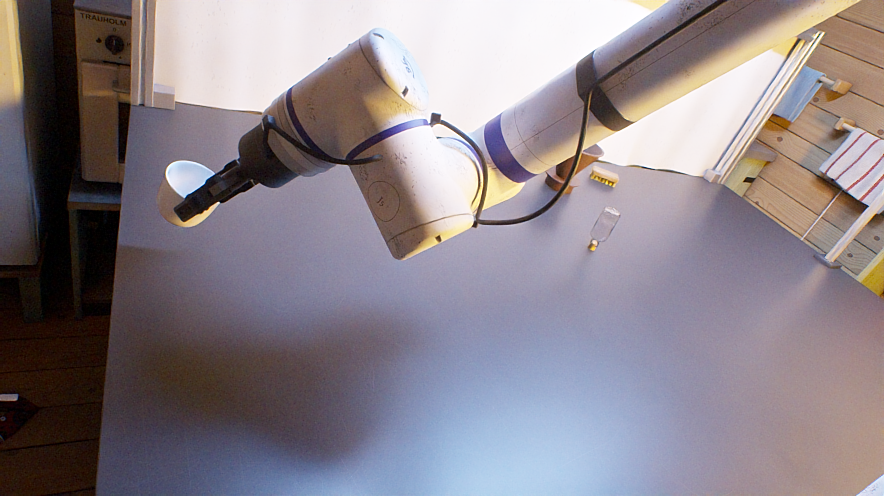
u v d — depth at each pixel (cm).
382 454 61.1
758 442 84.0
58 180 173.6
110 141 133.1
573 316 96.1
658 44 46.9
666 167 190.4
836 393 103.5
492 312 89.5
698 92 171.3
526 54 140.4
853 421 97.4
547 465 67.3
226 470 53.9
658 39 46.8
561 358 85.4
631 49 50.7
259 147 61.2
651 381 88.0
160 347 63.2
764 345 109.7
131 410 55.8
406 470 60.4
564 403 77.3
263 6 109.8
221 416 58.6
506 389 75.9
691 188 181.3
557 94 56.2
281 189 99.5
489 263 101.6
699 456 77.2
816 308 133.4
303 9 114.0
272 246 85.1
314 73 57.4
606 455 71.8
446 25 127.1
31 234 132.0
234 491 52.5
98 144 132.5
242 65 115.0
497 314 89.5
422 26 126.0
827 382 105.8
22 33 113.8
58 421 131.1
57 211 173.0
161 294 69.8
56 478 120.8
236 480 53.4
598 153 139.1
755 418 88.8
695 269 129.1
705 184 190.5
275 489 54.0
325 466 57.7
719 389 92.2
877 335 132.0
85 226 147.8
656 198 161.7
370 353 73.2
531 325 90.0
